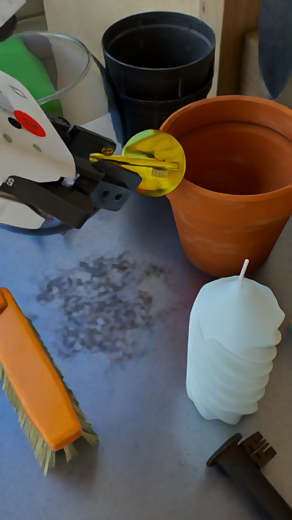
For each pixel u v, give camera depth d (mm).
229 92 742
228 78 723
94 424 461
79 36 1441
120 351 507
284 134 531
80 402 475
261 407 466
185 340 513
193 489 423
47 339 519
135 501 418
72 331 524
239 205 440
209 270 556
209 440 448
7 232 615
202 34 615
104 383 486
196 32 620
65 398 414
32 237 609
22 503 420
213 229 485
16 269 578
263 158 556
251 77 703
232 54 698
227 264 535
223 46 682
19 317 463
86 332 522
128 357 503
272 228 491
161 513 412
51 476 433
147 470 434
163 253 586
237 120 549
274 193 439
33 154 263
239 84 736
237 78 731
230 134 554
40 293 556
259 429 453
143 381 486
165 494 421
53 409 408
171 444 447
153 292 552
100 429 458
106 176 340
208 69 597
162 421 461
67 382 488
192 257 558
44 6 1663
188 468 434
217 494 420
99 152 373
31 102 314
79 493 424
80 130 352
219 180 588
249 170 573
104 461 440
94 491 424
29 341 447
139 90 571
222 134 554
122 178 349
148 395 477
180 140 539
